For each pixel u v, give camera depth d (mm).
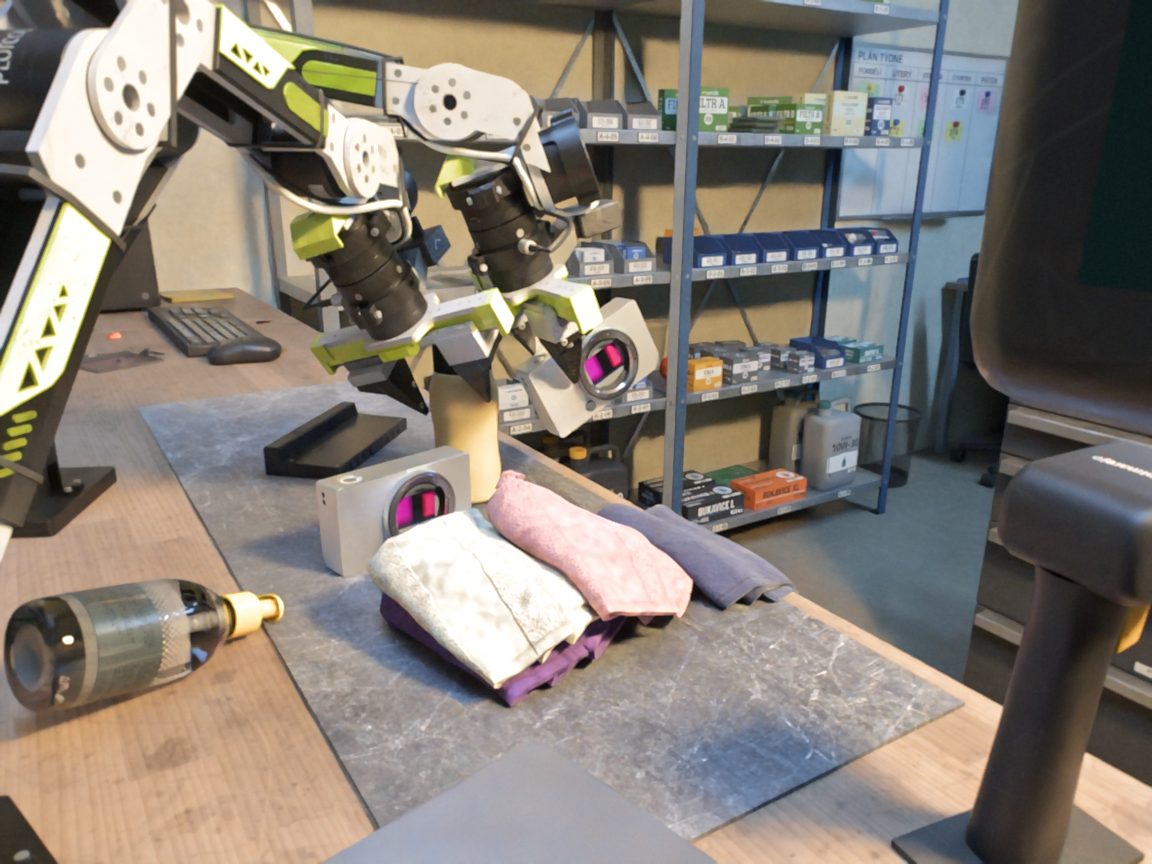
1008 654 1874
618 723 511
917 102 3318
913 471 3673
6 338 352
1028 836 397
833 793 461
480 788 446
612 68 2589
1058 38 53
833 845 427
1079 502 360
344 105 2225
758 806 448
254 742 498
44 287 364
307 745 495
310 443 950
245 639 603
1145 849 428
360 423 1025
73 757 485
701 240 2603
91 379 1288
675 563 638
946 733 510
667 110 2498
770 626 618
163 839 428
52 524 759
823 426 2988
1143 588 345
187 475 900
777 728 508
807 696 539
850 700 535
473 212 710
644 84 2661
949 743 502
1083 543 356
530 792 444
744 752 487
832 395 3528
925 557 2881
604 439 2902
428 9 2274
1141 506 344
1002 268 59
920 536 3041
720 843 427
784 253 2644
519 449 997
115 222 408
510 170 699
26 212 417
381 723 510
